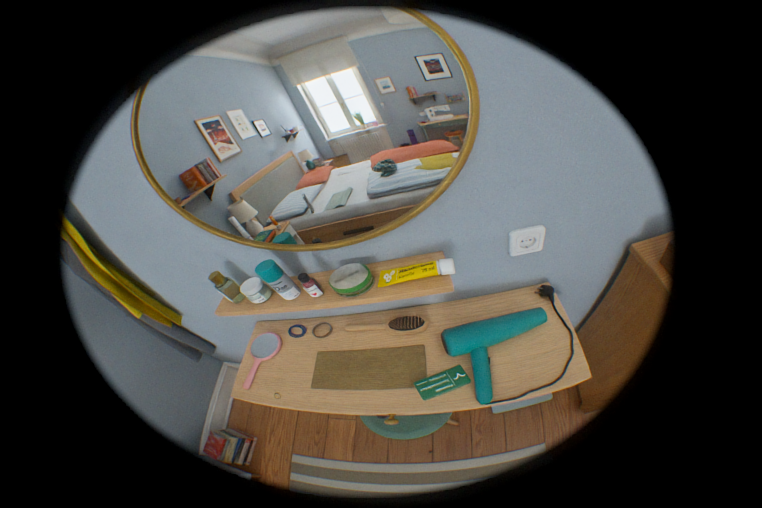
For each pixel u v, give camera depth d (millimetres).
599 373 539
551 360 390
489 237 464
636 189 319
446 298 625
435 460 687
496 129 301
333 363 570
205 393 1098
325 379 534
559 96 231
